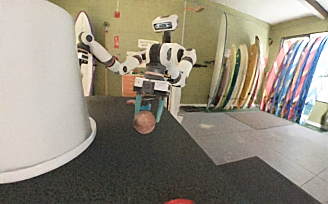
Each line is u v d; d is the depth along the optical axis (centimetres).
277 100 329.5
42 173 18.6
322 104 248.6
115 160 25.7
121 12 256.3
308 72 243.2
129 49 284.3
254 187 99.3
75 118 25.6
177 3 279.2
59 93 21.5
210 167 25.5
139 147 31.2
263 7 280.0
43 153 19.3
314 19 248.2
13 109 15.6
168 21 83.2
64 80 22.5
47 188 16.6
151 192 19.0
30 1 14.8
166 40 93.8
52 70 19.9
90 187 18.5
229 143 176.5
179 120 252.0
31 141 17.8
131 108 62.4
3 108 14.7
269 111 357.1
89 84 243.0
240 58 320.9
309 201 78.8
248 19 337.8
